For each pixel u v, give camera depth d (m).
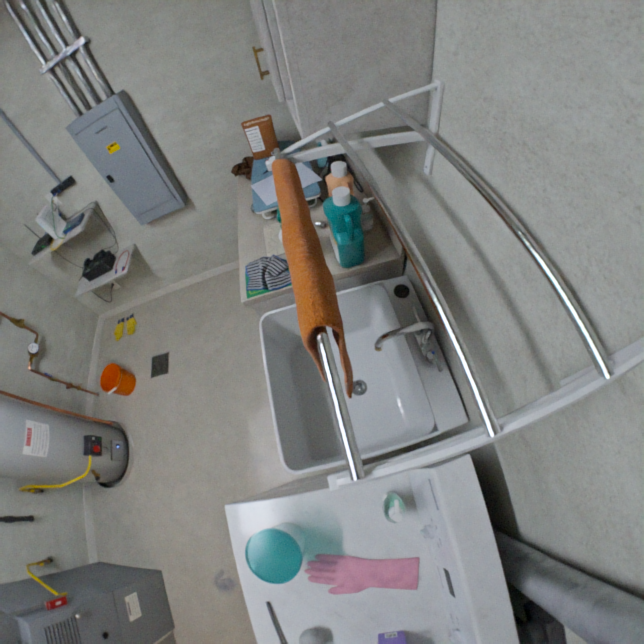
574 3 0.104
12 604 0.388
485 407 0.192
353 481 0.221
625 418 0.221
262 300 0.993
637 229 0.170
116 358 2.031
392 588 0.501
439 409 0.761
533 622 0.324
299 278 0.300
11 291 1.216
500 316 0.498
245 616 1.072
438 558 0.486
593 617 0.152
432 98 0.448
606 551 0.223
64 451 1.073
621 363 0.157
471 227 0.512
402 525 0.583
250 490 1.459
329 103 0.443
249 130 1.095
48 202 1.125
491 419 0.186
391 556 0.548
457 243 0.592
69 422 1.216
